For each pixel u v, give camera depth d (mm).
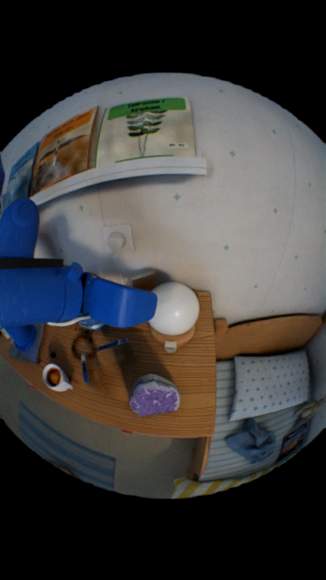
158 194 354
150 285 451
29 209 115
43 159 217
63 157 228
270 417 438
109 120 184
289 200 293
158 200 364
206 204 358
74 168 249
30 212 118
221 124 197
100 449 513
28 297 115
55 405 724
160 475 357
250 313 594
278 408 423
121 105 153
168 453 549
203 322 431
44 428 472
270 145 198
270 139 182
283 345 683
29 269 122
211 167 291
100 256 489
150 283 447
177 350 373
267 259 431
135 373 330
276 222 349
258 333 605
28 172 230
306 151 140
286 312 575
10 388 617
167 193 350
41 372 293
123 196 361
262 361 638
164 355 365
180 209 375
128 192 353
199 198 350
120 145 227
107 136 212
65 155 225
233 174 293
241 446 325
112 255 483
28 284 116
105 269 521
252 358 673
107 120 183
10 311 93
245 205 341
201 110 172
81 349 370
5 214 85
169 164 224
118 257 445
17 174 220
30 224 122
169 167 228
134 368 339
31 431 328
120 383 309
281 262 428
